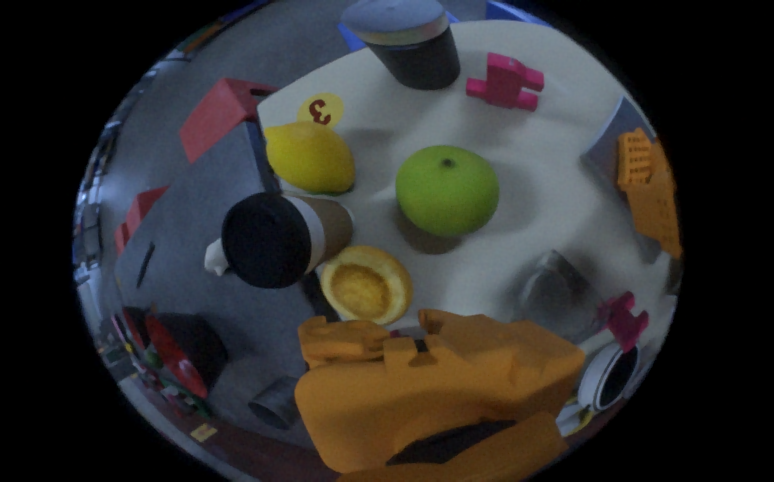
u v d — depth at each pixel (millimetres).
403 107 204
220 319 338
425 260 229
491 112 183
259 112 247
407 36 101
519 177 190
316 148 180
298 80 225
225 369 377
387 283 202
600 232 174
